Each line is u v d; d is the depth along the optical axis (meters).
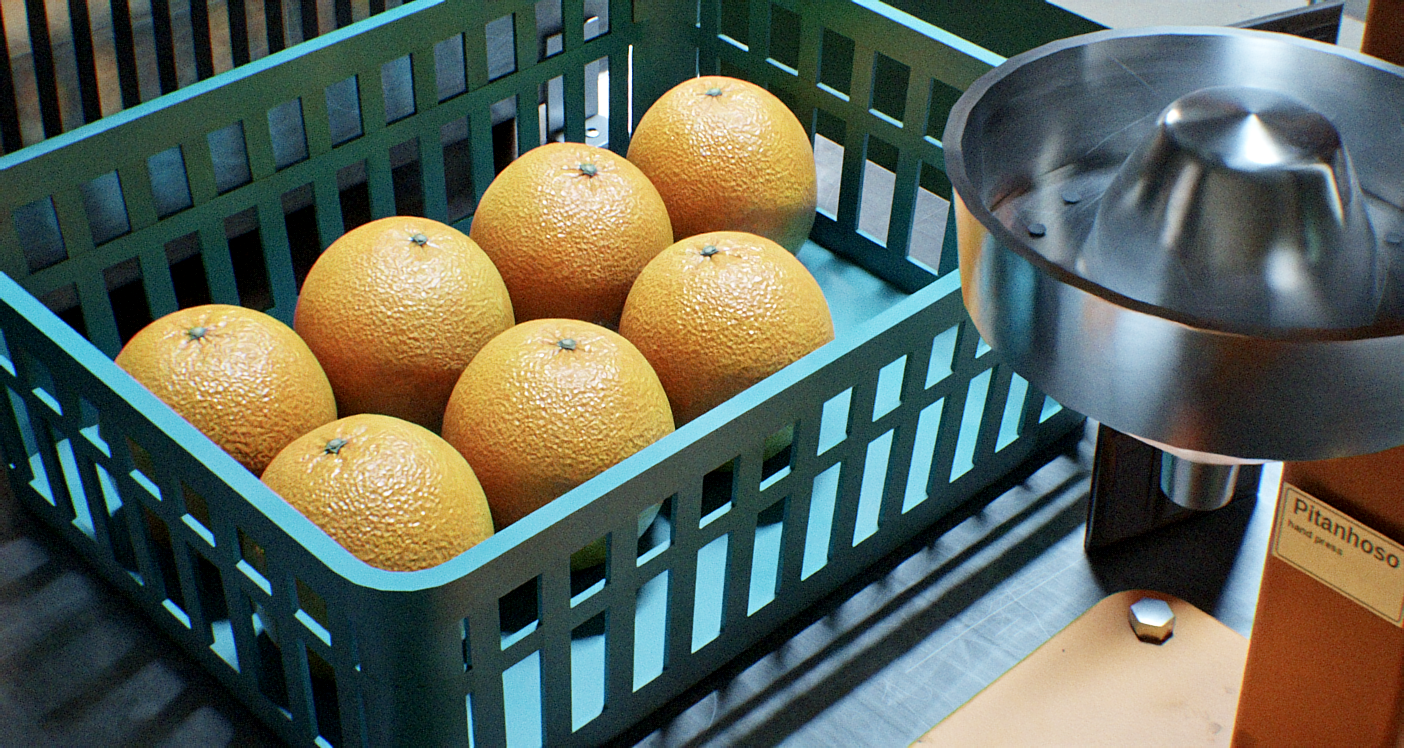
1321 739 0.616
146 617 0.714
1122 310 0.423
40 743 0.667
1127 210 0.465
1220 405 0.428
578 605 0.624
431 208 0.873
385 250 0.749
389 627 0.574
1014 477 0.785
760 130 0.836
